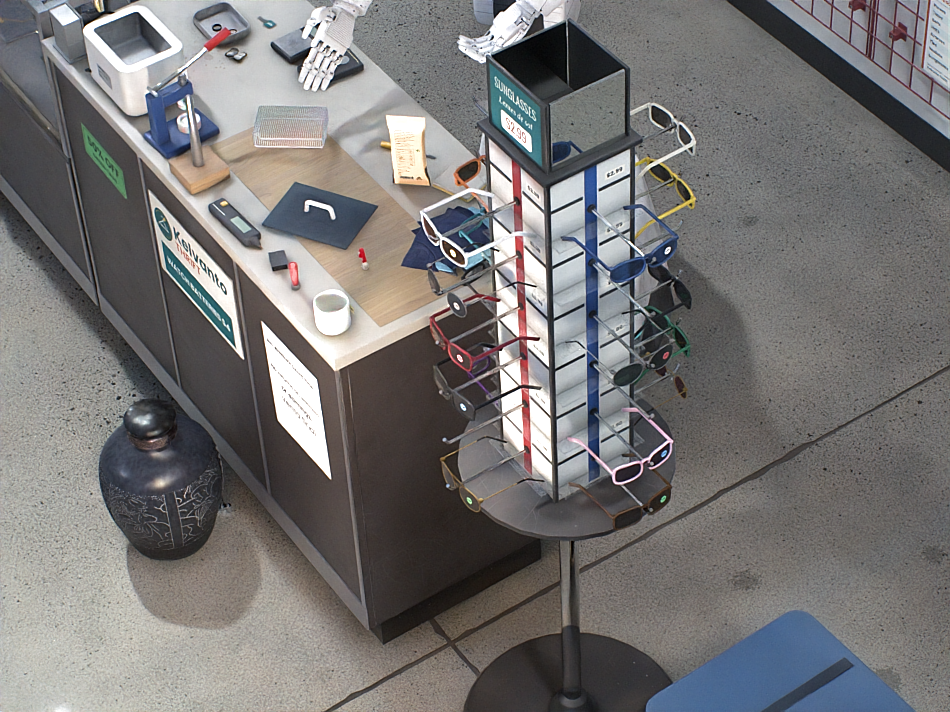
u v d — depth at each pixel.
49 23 5.260
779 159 6.265
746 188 6.189
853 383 5.680
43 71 5.741
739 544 5.342
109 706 5.096
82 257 5.769
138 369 5.811
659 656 5.130
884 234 6.044
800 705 4.197
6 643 5.228
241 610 5.267
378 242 4.734
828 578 5.263
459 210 4.769
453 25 6.729
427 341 4.650
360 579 4.977
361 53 5.167
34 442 5.652
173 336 5.397
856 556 5.304
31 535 5.447
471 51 4.678
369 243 4.733
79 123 5.316
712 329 5.828
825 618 5.185
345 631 5.213
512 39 4.690
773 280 5.941
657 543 5.354
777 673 4.248
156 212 5.095
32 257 6.113
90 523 5.465
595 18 6.725
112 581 5.340
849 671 4.245
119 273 5.554
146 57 5.092
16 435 5.671
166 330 5.424
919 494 5.425
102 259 5.626
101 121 5.170
